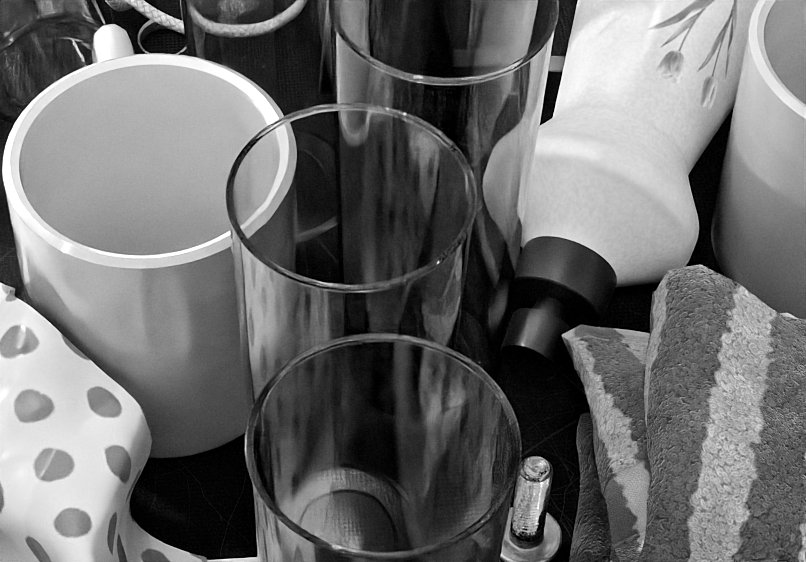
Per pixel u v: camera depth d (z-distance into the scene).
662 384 0.583
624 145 0.639
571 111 0.660
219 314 0.590
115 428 0.582
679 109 0.660
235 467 0.640
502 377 0.665
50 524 0.551
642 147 0.642
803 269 0.653
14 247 0.692
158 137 0.637
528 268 0.642
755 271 0.669
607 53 0.666
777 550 0.550
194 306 0.582
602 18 0.674
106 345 0.594
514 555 0.612
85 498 0.557
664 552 0.555
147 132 0.635
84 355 0.595
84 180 0.639
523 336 0.634
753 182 0.647
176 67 0.614
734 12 0.673
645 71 0.660
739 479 0.558
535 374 0.644
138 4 0.741
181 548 0.621
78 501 0.556
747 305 0.601
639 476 0.583
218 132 0.630
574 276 0.637
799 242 0.646
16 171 0.585
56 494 0.557
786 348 0.597
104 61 0.613
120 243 0.669
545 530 0.618
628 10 0.669
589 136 0.639
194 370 0.605
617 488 0.583
